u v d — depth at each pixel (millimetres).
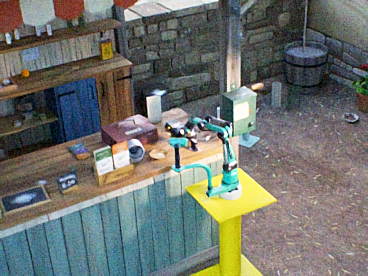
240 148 5548
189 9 5911
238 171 3762
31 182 3518
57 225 3413
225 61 3578
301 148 5510
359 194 4855
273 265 4163
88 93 5243
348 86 6565
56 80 5077
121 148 3482
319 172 5155
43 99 5447
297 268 4128
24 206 3291
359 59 6334
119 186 3488
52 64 5353
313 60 6241
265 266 4158
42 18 2205
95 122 5405
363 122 5899
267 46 6694
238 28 3506
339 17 6380
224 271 3793
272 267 4146
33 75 5186
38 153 3804
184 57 6138
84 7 2276
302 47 6605
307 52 6474
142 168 3609
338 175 5104
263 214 4670
